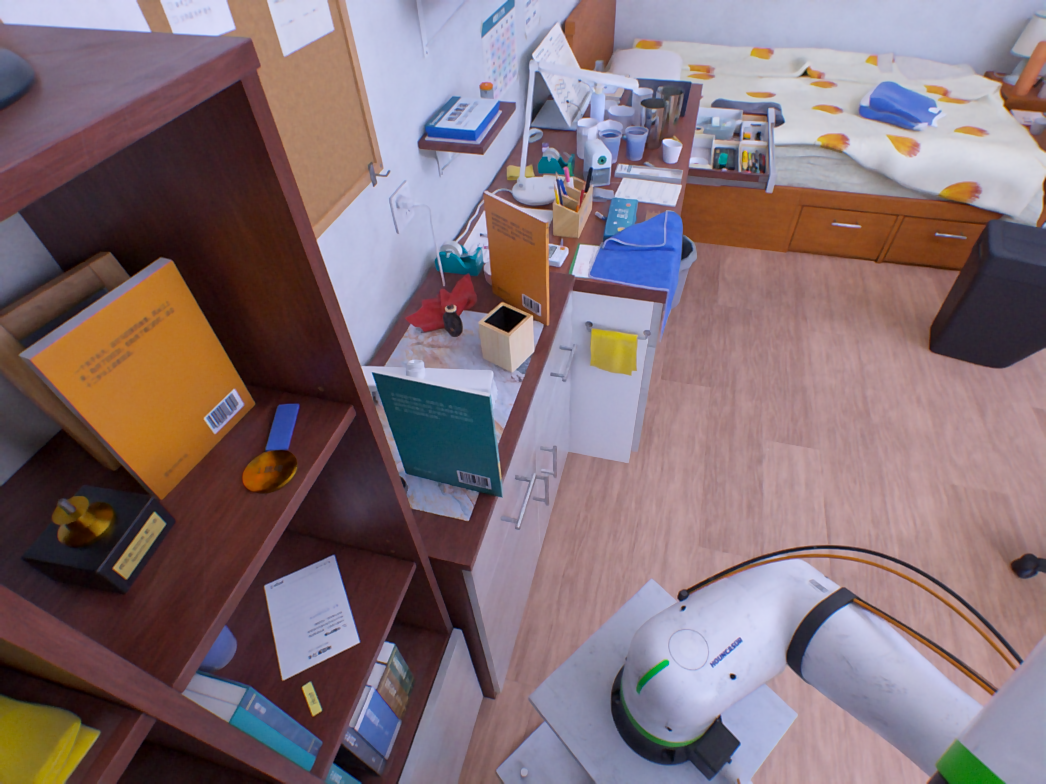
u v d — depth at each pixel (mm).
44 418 578
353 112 1028
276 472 544
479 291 1392
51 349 408
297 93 877
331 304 518
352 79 1009
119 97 303
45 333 491
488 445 885
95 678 342
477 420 847
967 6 2923
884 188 2533
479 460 924
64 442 581
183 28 669
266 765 542
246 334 569
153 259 523
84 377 435
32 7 517
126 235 509
